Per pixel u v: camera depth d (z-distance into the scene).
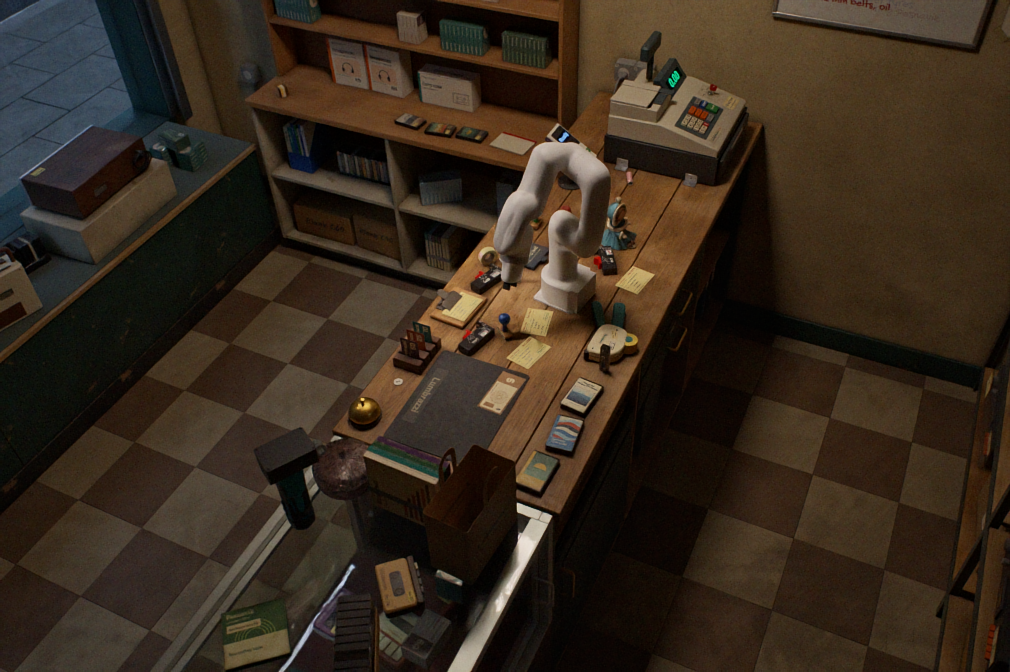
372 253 4.193
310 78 3.934
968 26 2.769
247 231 4.187
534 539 2.074
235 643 1.890
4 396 3.211
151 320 3.779
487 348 2.507
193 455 3.507
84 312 3.436
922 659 2.828
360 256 4.181
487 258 2.760
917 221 3.266
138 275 3.637
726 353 3.798
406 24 3.521
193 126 4.389
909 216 3.267
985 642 2.331
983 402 3.376
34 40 6.097
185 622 3.004
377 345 3.903
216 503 3.342
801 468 3.364
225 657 1.868
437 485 1.967
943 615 2.806
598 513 2.631
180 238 3.796
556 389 2.389
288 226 4.316
